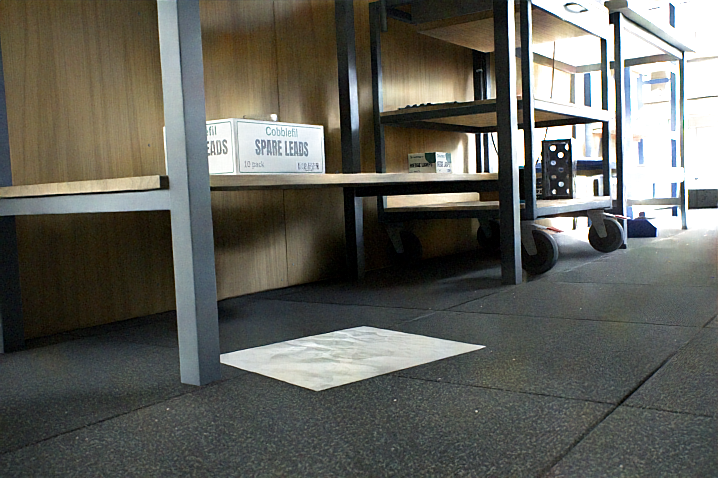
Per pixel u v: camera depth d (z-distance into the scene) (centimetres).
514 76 184.9
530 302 157.2
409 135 252.7
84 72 148.8
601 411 80.4
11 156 136.3
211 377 100.6
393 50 244.1
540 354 108.7
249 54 187.9
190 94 97.4
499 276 205.1
